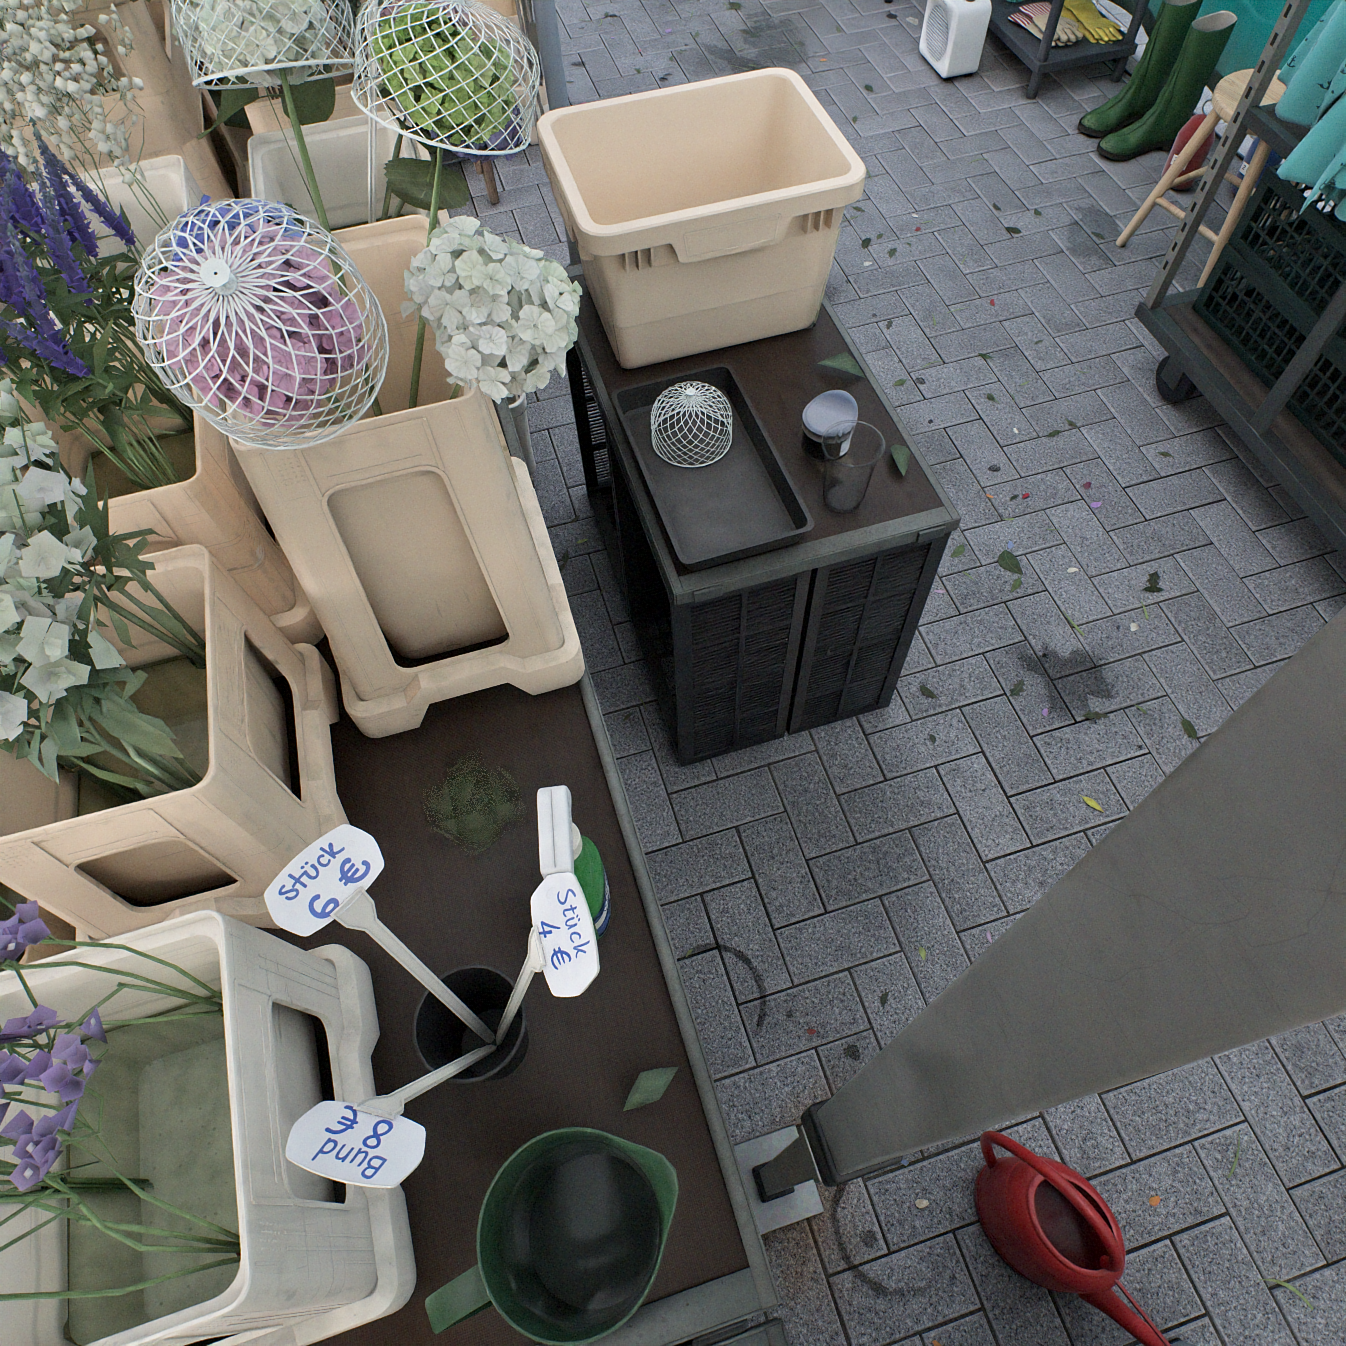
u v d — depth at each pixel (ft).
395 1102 2.001
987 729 6.414
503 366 2.018
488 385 1.949
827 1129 2.156
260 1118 2.002
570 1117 2.680
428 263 1.884
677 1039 2.781
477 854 3.097
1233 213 8.030
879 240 9.225
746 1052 5.387
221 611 2.661
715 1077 5.328
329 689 3.332
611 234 4.434
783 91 5.171
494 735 3.325
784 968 5.631
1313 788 0.436
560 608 3.372
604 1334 1.884
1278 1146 5.059
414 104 2.193
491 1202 2.057
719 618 4.945
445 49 2.162
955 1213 4.949
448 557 2.892
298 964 2.468
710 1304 2.437
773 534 4.705
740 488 4.869
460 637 3.300
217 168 4.243
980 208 9.448
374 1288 2.332
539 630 3.165
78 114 3.104
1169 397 7.896
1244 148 9.866
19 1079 1.269
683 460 4.982
